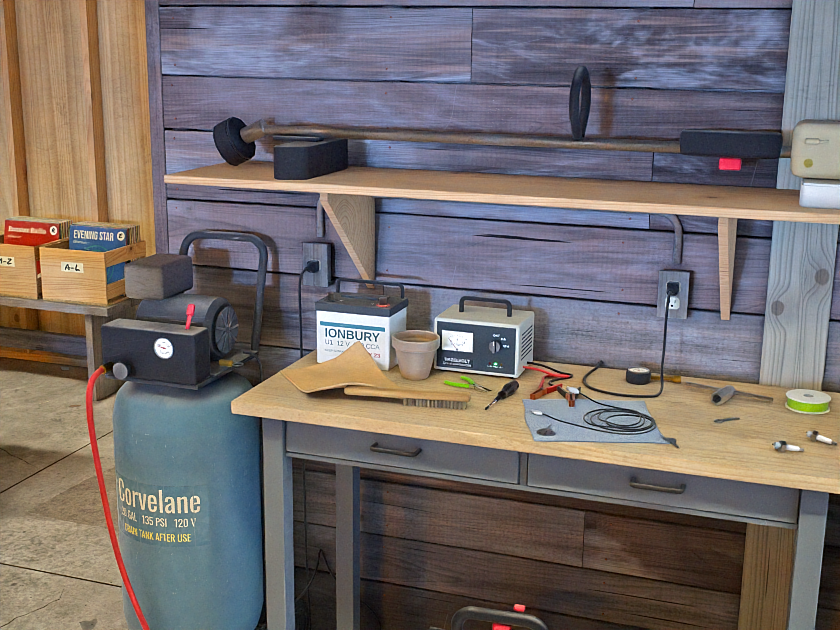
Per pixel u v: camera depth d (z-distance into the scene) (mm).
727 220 2346
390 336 2726
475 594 3086
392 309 2713
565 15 2660
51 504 4168
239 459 2845
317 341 2786
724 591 2853
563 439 2289
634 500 2311
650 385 2651
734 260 2656
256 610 3000
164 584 2847
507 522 3006
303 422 2459
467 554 3066
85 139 5642
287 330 3094
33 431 4910
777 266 2607
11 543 3845
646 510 2868
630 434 2318
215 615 2887
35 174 5788
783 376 2658
